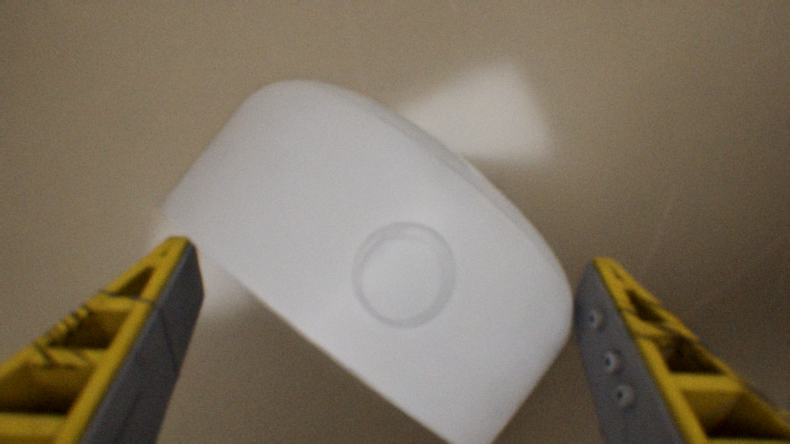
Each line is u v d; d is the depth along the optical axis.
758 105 0.320
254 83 0.289
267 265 0.089
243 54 0.289
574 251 0.308
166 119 0.285
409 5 0.298
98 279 0.281
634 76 0.312
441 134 0.300
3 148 0.276
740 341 0.319
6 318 0.277
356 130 0.094
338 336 0.086
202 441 0.287
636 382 0.088
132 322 0.086
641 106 0.312
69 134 0.280
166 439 0.285
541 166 0.306
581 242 0.309
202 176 0.104
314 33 0.293
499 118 0.303
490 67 0.303
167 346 0.095
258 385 0.290
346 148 0.092
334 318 0.087
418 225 0.089
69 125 0.280
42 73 0.278
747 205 0.320
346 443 0.295
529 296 0.097
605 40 0.310
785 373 0.323
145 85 0.283
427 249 0.089
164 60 0.284
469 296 0.091
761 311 0.321
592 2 0.309
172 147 0.285
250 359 0.290
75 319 0.086
